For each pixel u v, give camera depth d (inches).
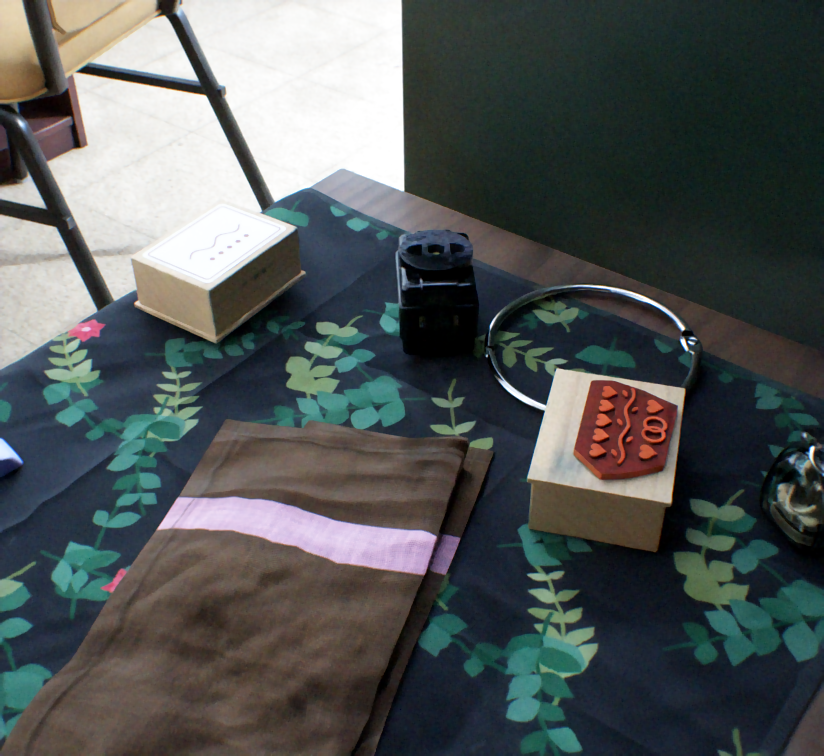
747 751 12.17
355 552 14.03
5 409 16.50
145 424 16.32
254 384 16.99
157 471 15.56
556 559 14.28
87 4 54.97
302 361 17.37
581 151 20.70
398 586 13.53
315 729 12.25
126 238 75.08
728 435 16.02
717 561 14.20
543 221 22.12
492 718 12.52
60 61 54.85
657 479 13.94
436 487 14.60
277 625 13.13
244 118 88.22
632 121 19.70
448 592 13.87
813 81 17.34
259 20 103.13
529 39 20.15
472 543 14.46
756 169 18.70
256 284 17.84
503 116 21.40
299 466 15.23
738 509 14.89
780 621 13.48
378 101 90.25
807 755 12.16
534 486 14.11
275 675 12.74
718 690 12.77
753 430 16.09
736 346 17.64
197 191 79.70
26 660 13.18
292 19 103.23
